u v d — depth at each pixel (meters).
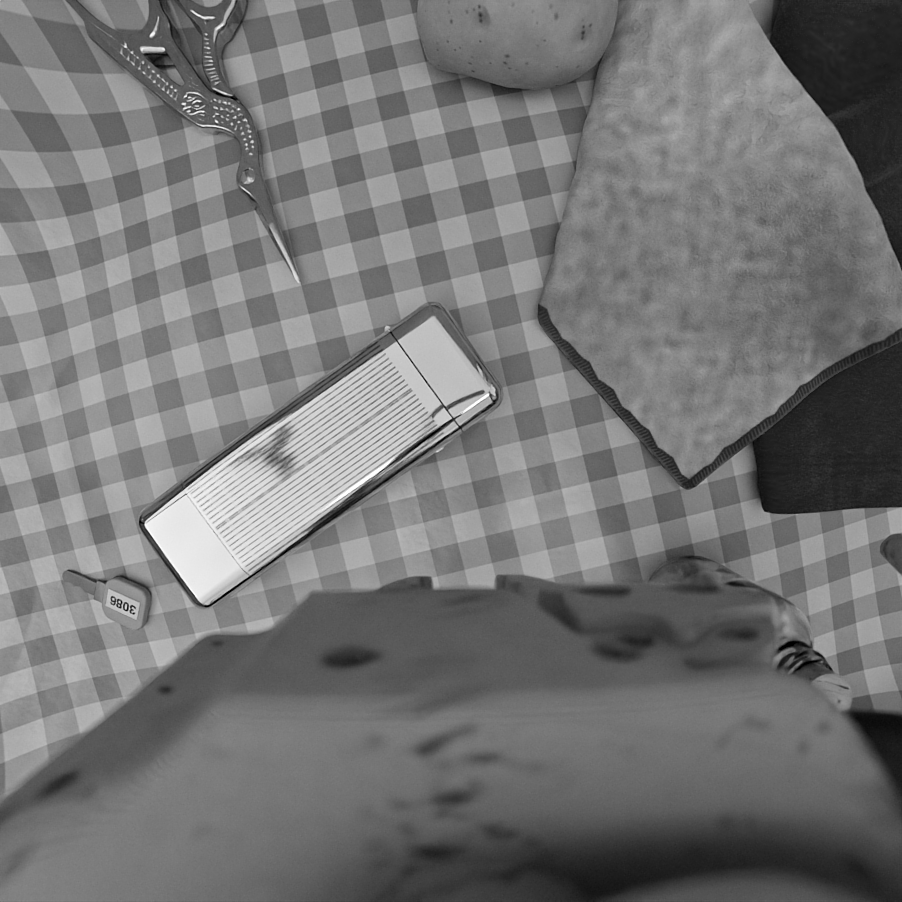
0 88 0.219
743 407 0.219
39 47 0.218
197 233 0.222
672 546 0.232
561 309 0.219
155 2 0.211
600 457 0.229
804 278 0.199
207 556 0.204
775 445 0.218
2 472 0.227
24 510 0.228
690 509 0.231
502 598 0.053
